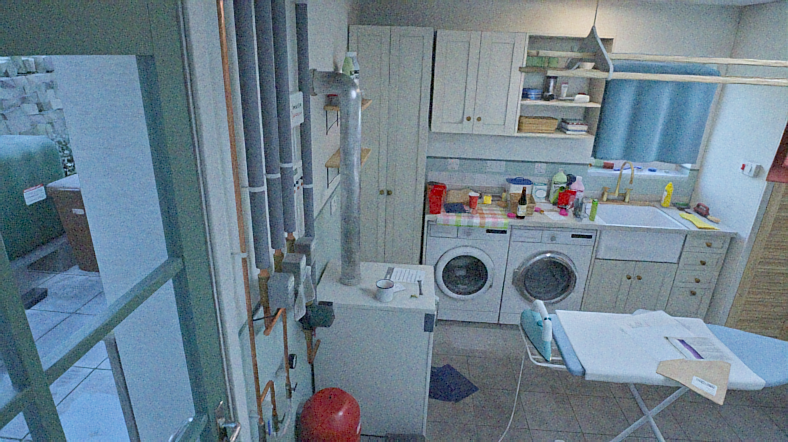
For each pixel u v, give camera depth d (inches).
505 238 121.44
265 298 51.68
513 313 129.94
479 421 96.33
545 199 135.57
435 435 92.42
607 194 134.85
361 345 83.19
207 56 38.47
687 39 120.32
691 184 134.34
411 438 83.11
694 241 117.38
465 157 137.20
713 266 119.18
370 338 82.45
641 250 118.48
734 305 117.78
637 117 62.92
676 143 63.19
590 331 71.85
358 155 78.17
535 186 134.69
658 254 118.50
